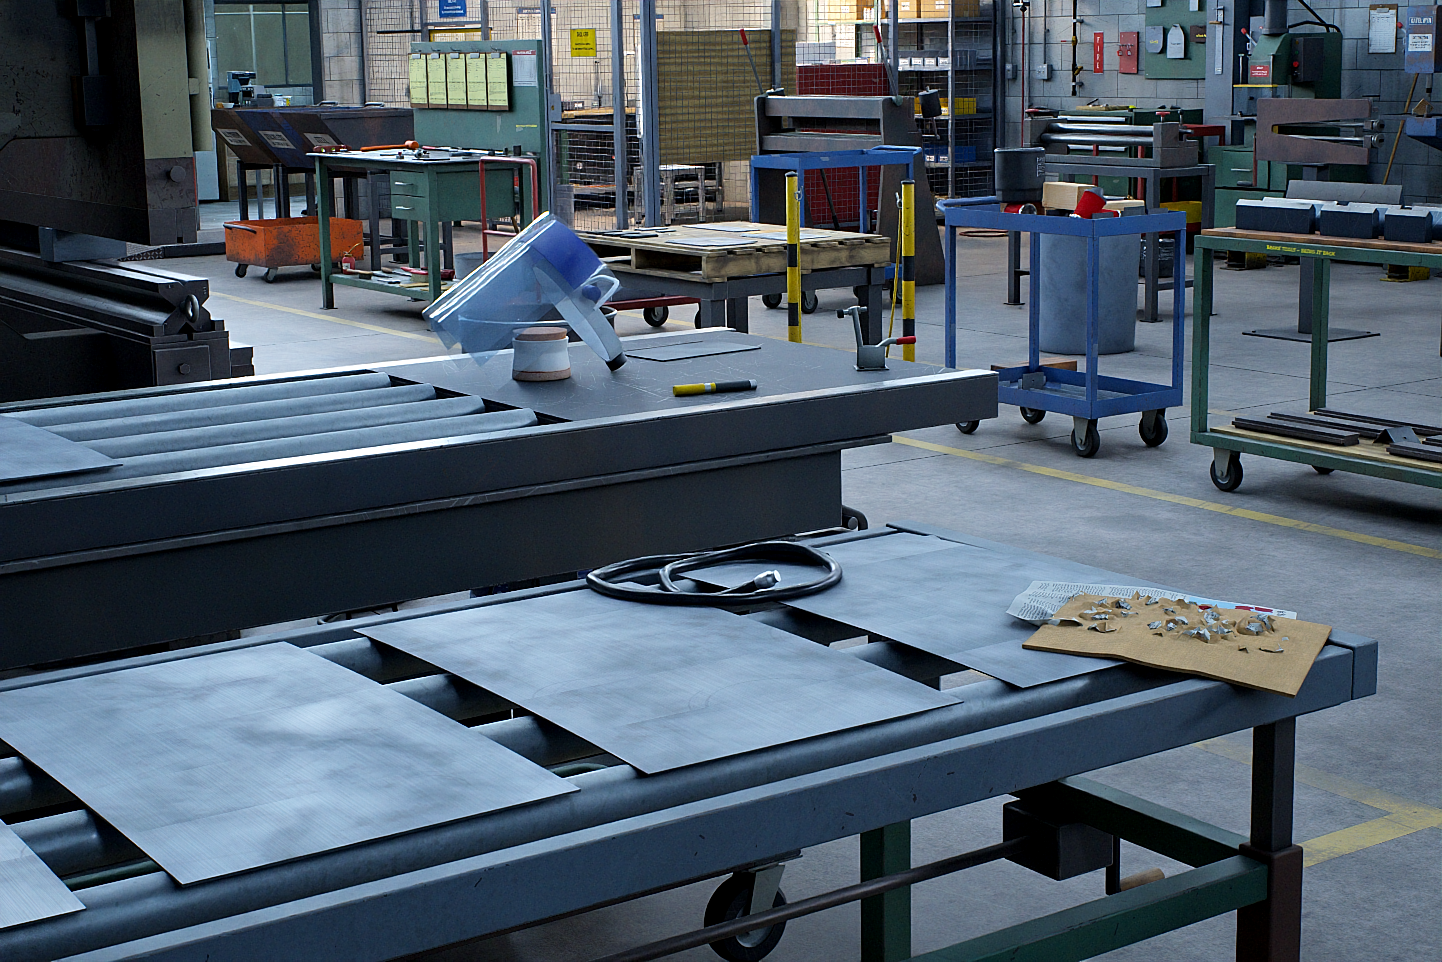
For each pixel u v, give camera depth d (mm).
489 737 2069
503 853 1782
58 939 1660
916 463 7942
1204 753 4692
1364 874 4004
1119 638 2304
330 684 2205
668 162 16072
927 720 2124
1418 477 6624
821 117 14119
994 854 2597
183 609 2978
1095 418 7878
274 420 3341
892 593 2517
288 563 3055
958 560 2674
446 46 12782
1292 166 14287
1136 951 3688
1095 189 7828
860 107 13500
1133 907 2243
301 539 3060
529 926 3360
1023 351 10695
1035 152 8097
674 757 1975
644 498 3372
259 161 16181
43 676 2315
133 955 1596
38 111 5408
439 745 2007
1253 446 7147
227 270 15401
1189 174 11685
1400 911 3833
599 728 2052
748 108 16399
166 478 2939
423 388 3652
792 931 3799
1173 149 11628
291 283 14463
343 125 14588
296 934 1665
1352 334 10970
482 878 1751
